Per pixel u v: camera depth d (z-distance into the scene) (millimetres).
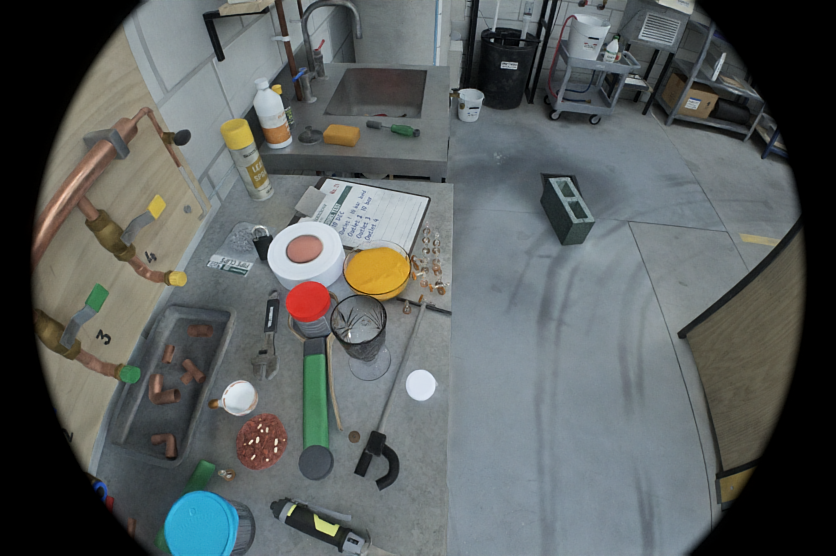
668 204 2236
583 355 1583
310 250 684
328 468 495
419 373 599
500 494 1243
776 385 1009
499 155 2504
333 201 869
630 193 2289
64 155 316
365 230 811
